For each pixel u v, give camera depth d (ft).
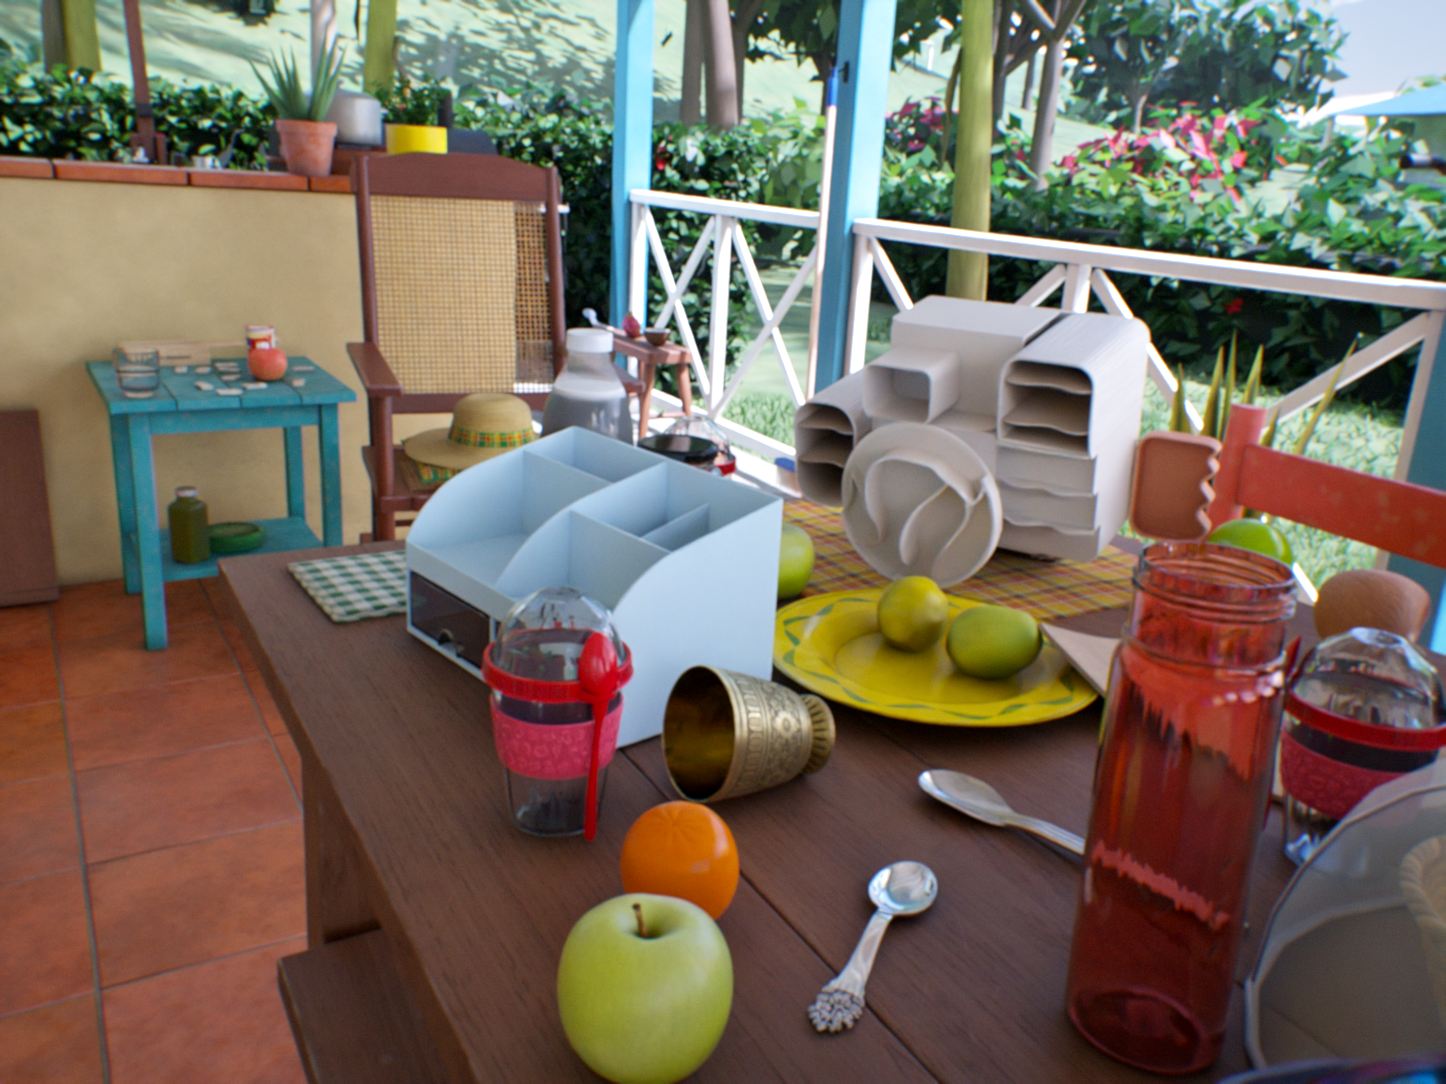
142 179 9.771
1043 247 10.330
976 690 3.038
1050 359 3.476
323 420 9.308
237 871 6.523
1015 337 3.693
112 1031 5.392
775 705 2.459
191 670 8.843
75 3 24.445
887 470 3.727
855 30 12.153
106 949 5.899
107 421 10.147
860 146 12.425
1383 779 2.249
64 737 7.838
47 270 9.672
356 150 12.326
